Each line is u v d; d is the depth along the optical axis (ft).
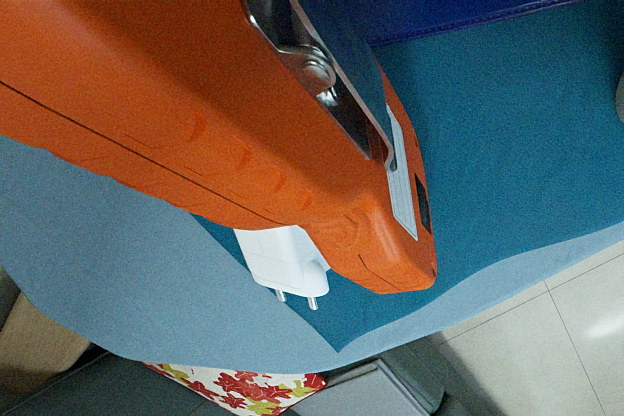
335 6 0.193
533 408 4.887
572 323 3.699
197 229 0.650
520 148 0.524
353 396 2.759
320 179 0.207
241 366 0.944
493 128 0.506
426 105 0.489
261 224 0.220
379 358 2.534
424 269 0.396
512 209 0.590
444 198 0.583
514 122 0.500
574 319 3.657
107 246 0.686
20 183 0.601
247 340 0.867
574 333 3.804
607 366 4.171
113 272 0.732
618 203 0.576
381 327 0.812
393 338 0.837
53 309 0.820
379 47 0.447
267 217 0.210
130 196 0.609
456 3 0.399
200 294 0.765
